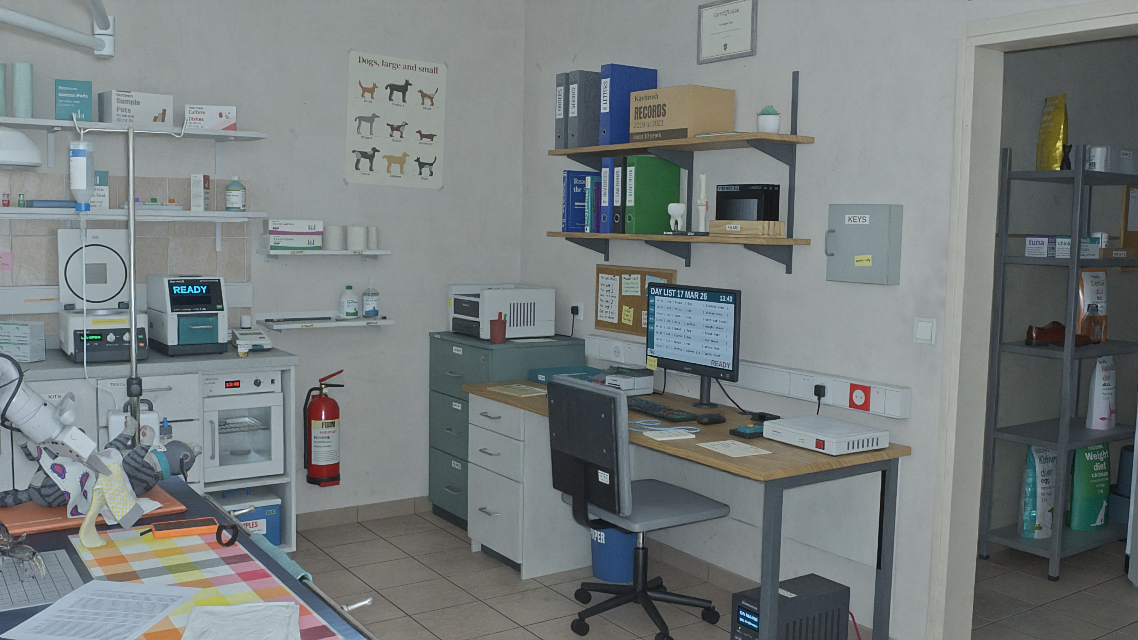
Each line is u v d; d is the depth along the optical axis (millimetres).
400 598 3894
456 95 4992
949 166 3166
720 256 4041
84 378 3594
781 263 3713
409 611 3765
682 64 4189
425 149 4922
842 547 3456
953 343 3171
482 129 5089
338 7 4620
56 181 4019
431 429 4991
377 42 4740
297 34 4524
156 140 4227
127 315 3758
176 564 1970
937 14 3180
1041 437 4289
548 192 5044
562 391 3571
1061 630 3674
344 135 4688
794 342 3730
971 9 3080
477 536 4390
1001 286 4365
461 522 4804
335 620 1717
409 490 5028
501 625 3653
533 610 3803
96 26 2373
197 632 1634
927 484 3271
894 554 3360
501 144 5157
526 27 5163
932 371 3243
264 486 4371
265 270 4534
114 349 3692
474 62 5032
